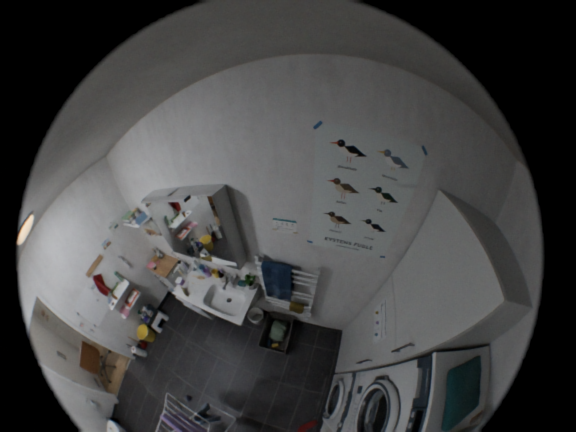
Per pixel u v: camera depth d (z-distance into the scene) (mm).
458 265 325
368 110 382
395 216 667
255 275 1547
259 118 540
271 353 1898
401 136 398
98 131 250
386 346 721
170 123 600
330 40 143
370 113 388
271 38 155
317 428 1156
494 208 270
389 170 527
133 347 1538
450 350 343
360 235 835
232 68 349
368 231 797
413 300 600
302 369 1727
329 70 302
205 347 1944
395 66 172
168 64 147
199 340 2012
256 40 160
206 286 1655
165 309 2345
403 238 732
